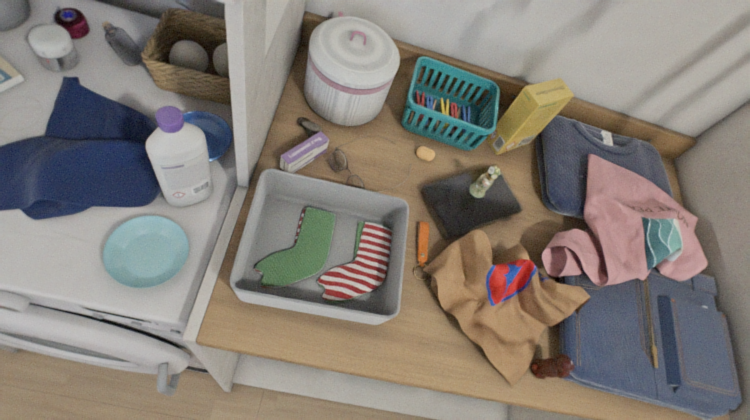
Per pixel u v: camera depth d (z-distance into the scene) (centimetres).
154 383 131.3
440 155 86.1
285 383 134.6
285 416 136.5
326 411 140.1
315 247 69.4
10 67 73.1
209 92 79.5
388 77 75.0
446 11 81.0
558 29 80.9
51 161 64.7
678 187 100.3
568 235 75.9
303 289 66.7
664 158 103.7
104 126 74.1
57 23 77.9
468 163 87.1
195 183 67.0
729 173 88.5
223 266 65.6
